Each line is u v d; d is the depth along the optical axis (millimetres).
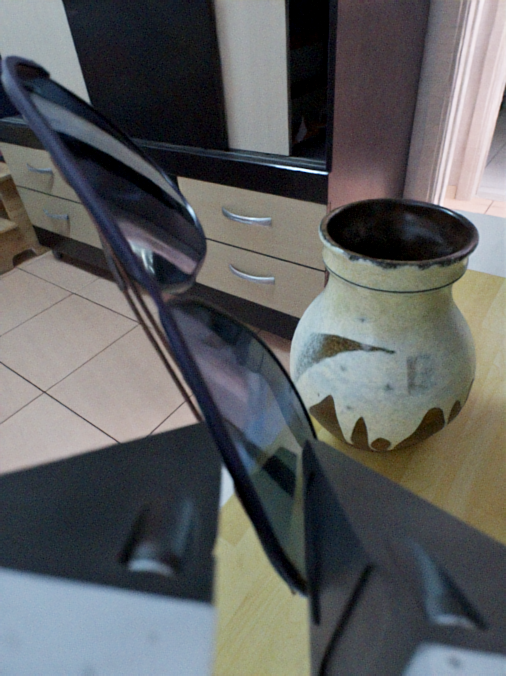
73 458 69
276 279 1315
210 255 1435
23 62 101
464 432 330
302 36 1244
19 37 1490
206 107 1156
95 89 1367
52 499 56
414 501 81
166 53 1138
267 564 268
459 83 1312
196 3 1014
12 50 1550
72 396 1437
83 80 1419
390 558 61
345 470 90
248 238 1291
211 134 1195
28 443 1299
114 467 69
